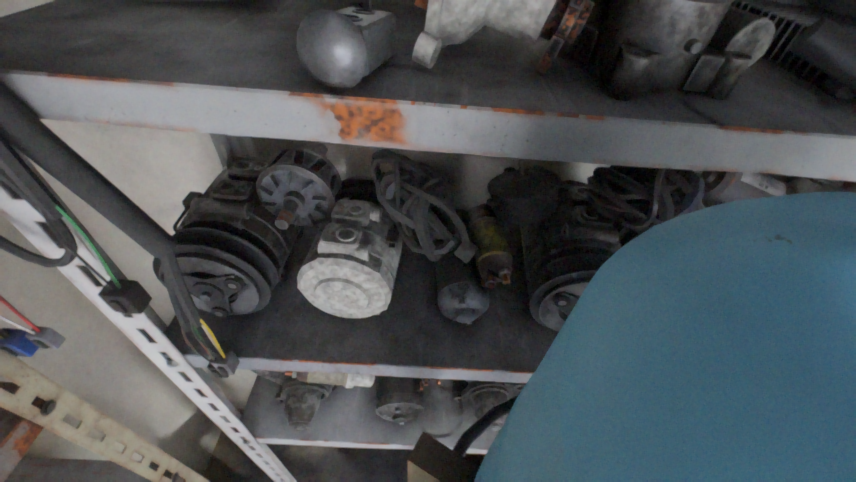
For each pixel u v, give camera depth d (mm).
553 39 210
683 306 93
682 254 109
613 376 91
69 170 222
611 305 109
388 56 239
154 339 388
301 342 443
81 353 748
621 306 106
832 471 60
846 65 232
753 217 112
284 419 660
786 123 222
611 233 429
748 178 441
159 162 604
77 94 202
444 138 219
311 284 413
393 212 408
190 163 604
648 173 414
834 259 85
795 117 230
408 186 398
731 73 230
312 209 434
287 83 209
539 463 110
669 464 72
